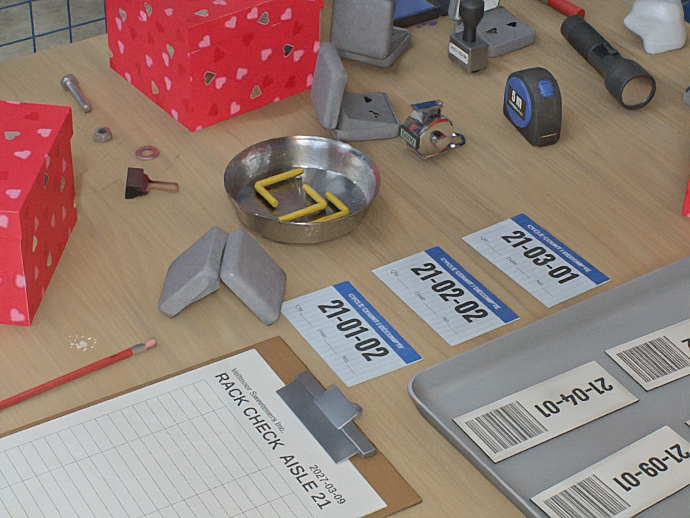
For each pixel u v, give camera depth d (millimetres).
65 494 1247
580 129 1702
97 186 1593
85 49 1808
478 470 1288
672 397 1360
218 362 1377
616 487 1269
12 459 1276
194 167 1624
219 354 1393
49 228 1449
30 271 1400
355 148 1583
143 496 1247
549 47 1841
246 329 1421
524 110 1662
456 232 1547
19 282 1387
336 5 1765
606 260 1518
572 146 1675
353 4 1756
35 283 1420
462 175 1626
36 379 1360
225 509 1238
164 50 1660
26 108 1469
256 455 1287
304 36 1707
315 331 1419
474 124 1704
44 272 1446
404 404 1348
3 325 1416
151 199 1577
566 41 1854
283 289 1448
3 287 1393
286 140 1596
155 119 1695
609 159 1657
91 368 1365
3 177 1379
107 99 1724
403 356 1396
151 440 1297
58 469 1268
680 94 1766
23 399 1335
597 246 1535
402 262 1504
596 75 1794
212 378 1360
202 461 1280
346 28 1771
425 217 1566
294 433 1309
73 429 1305
